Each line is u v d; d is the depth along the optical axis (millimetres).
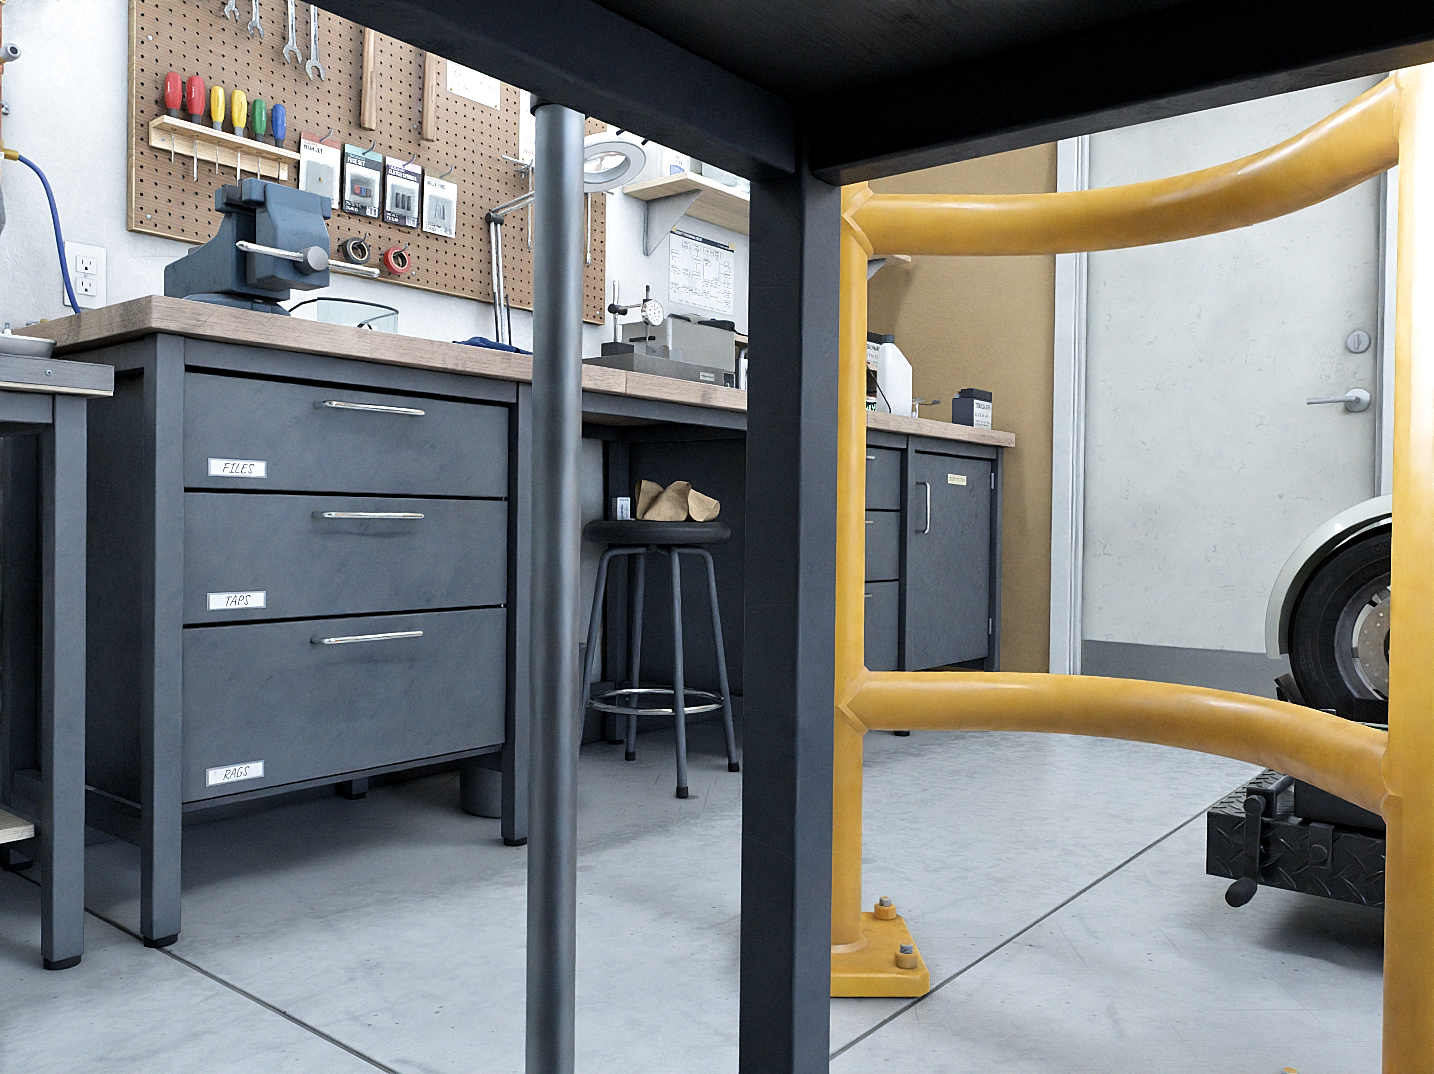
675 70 550
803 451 632
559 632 754
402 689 1895
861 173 626
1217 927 1696
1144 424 3479
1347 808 1543
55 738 1475
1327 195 1225
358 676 1828
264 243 1555
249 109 2235
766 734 644
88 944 1574
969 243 1495
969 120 570
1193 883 1904
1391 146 1078
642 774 2669
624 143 2396
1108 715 1452
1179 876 1941
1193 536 3388
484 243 2698
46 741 1487
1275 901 1817
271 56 2269
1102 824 2273
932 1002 1418
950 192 3836
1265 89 499
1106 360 3553
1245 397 3296
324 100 2362
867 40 547
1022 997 1436
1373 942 1642
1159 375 3451
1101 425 3563
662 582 2961
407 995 1419
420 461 1915
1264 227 3263
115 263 2065
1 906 1722
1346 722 1179
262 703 1700
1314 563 2041
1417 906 1014
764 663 645
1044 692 1488
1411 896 1018
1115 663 3535
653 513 2579
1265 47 483
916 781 2632
